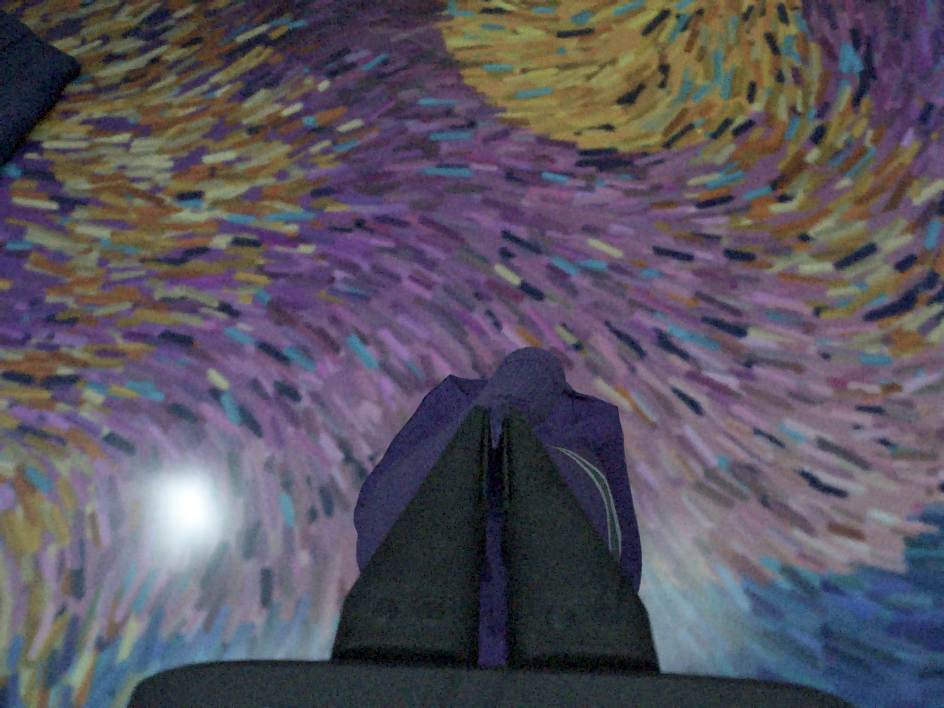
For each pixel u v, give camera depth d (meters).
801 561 0.377
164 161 0.486
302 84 0.509
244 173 0.481
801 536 0.382
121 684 0.361
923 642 0.362
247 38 0.527
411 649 0.107
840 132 0.484
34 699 0.360
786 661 0.359
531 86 0.505
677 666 0.359
